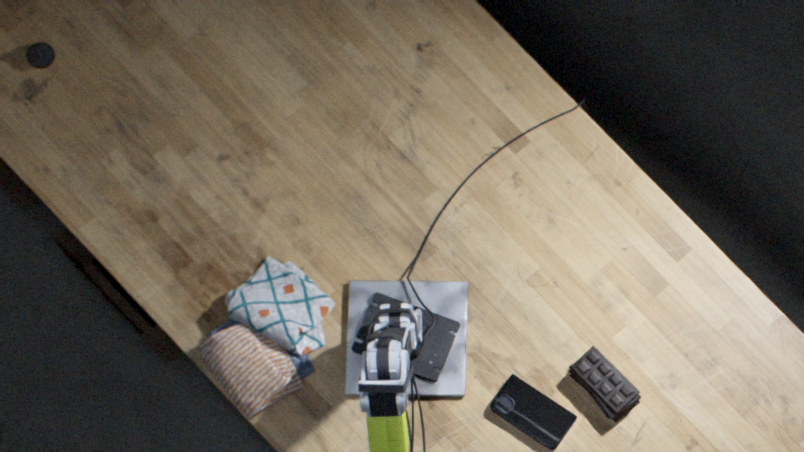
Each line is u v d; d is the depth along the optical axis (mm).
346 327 3640
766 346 3639
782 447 3598
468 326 3643
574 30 4628
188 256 3667
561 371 3626
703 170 4556
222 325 3634
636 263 3672
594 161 3714
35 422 4415
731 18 4637
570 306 3653
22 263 4494
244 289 3626
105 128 3719
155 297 3650
